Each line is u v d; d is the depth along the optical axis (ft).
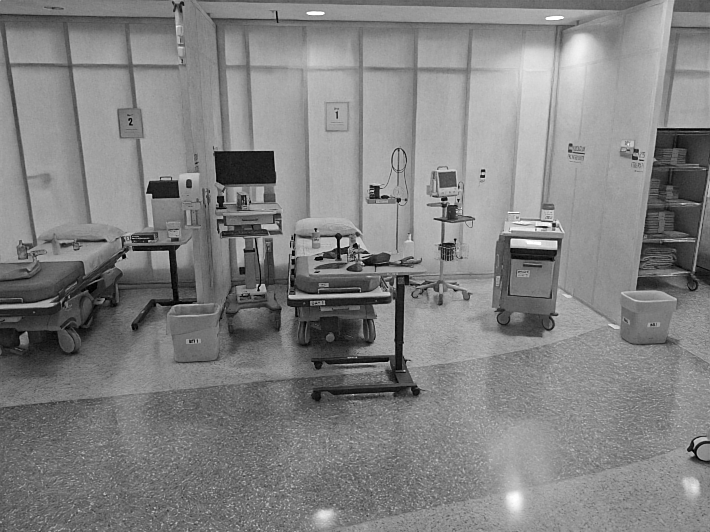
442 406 11.917
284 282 20.835
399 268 11.896
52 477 9.543
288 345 15.154
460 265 21.423
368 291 14.024
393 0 16.251
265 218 15.436
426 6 16.397
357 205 20.416
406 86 19.536
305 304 13.569
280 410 11.752
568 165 19.414
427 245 21.092
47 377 13.263
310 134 19.601
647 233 21.584
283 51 18.823
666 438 10.717
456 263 21.393
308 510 8.735
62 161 18.959
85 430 10.992
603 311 17.415
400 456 10.141
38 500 8.965
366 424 11.210
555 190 20.448
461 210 18.387
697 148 19.662
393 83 19.466
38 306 12.946
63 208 19.349
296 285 14.191
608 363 14.031
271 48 18.760
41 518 8.559
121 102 18.686
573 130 18.999
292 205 20.167
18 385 12.861
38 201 19.201
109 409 11.792
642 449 10.358
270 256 20.512
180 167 19.419
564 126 19.635
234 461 9.992
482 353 14.634
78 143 18.859
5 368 13.745
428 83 19.590
